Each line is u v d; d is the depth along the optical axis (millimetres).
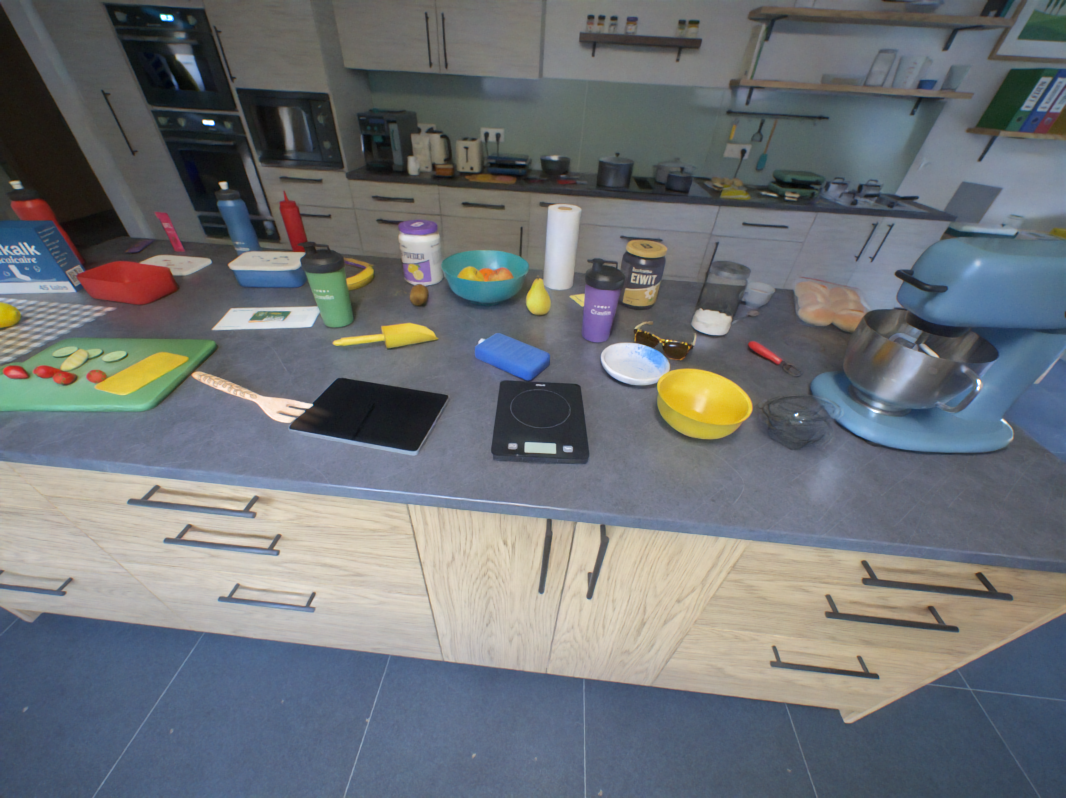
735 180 2820
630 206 2577
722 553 718
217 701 1155
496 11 2253
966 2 2308
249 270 1152
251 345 946
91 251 1348
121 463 656
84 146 2607
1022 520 650
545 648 1050
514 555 785
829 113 2663
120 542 900
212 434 715
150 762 1049
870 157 2789
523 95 2751
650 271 1117
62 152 4233
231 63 2306
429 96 2803
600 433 764
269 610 1060
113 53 2327
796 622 847
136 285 1042
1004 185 2825
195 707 1142
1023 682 1290
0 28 3697
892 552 616
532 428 736
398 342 940
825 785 1075
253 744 1086
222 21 2194
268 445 701
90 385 779
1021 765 1127
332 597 976
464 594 904
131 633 1281
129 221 2891
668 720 1170
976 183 2833
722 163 2890
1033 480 721
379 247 2892
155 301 1094
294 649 1267
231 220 1242
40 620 1298
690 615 869
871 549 617
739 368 967
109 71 2383
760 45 2357
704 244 2679
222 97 2412
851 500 666
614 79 2662
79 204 4423
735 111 2664
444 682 1217
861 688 1025
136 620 1196
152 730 1099
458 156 2686
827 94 2603
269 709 1147
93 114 2531
